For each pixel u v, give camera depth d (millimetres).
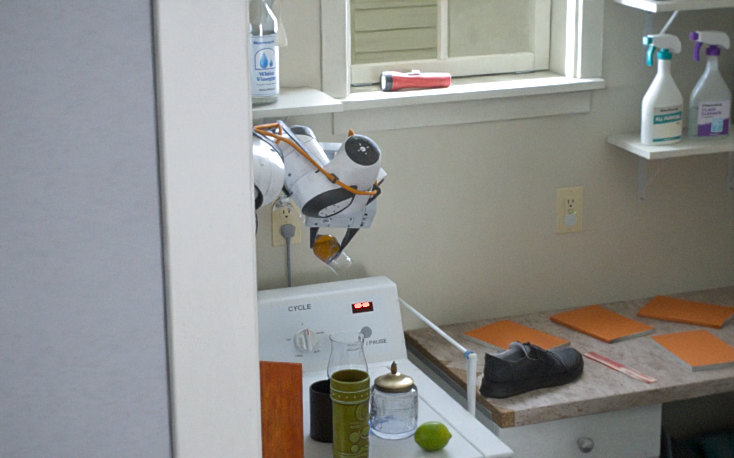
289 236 3585
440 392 3301
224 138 1206
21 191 1177
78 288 1212
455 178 3724
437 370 3595
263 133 2775
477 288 3822
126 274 1223
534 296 3885
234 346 1254
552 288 3898
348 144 2889
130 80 1185
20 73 1154
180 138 1194
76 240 1202
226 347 1252
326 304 3454
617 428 3431
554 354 3461
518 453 3356
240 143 1212
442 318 3809
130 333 1237
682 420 4109
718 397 4131
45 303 1206
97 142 1188
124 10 1170
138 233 1218
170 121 1188
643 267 3978
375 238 3690
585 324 3773
